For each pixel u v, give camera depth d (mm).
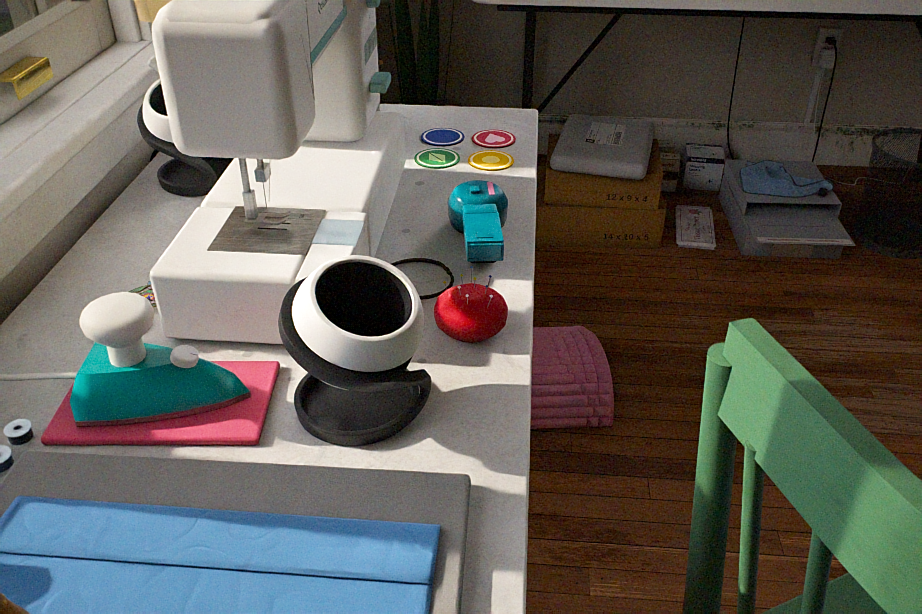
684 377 1908
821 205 2419
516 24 2682
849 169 2812
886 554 464
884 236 2432
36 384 718
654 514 1575
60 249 980
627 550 1506
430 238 925
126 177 1134
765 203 2428
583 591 1434
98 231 937
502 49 2731
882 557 468
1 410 691
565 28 2676
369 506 589
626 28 2659
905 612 460
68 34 1066
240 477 612
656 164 2284
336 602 523
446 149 1116
